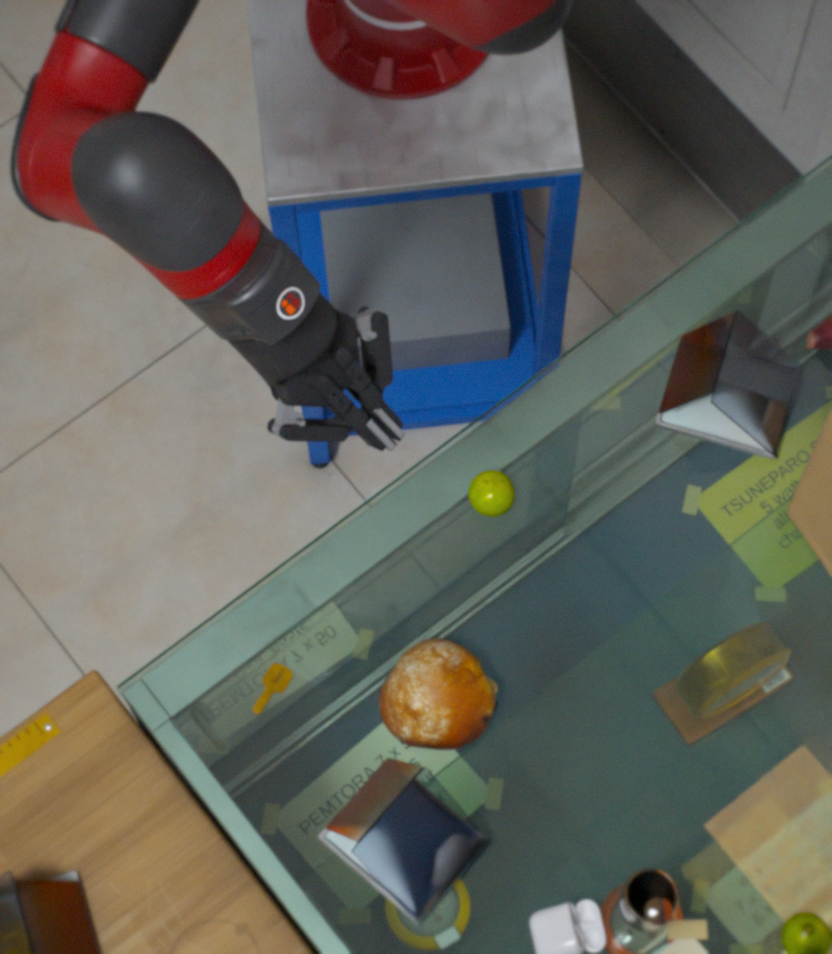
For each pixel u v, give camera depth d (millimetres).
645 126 3271
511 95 2363
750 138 2990
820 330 2097
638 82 3182
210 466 3096
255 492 3082
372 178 2331
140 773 2012
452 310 2898
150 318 3176
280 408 1672
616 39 3152
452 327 2890
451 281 2912
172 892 1974
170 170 1515
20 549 3058
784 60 2765
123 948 1958
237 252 1563
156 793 2005
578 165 2333
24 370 3151
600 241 3207
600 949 1911
